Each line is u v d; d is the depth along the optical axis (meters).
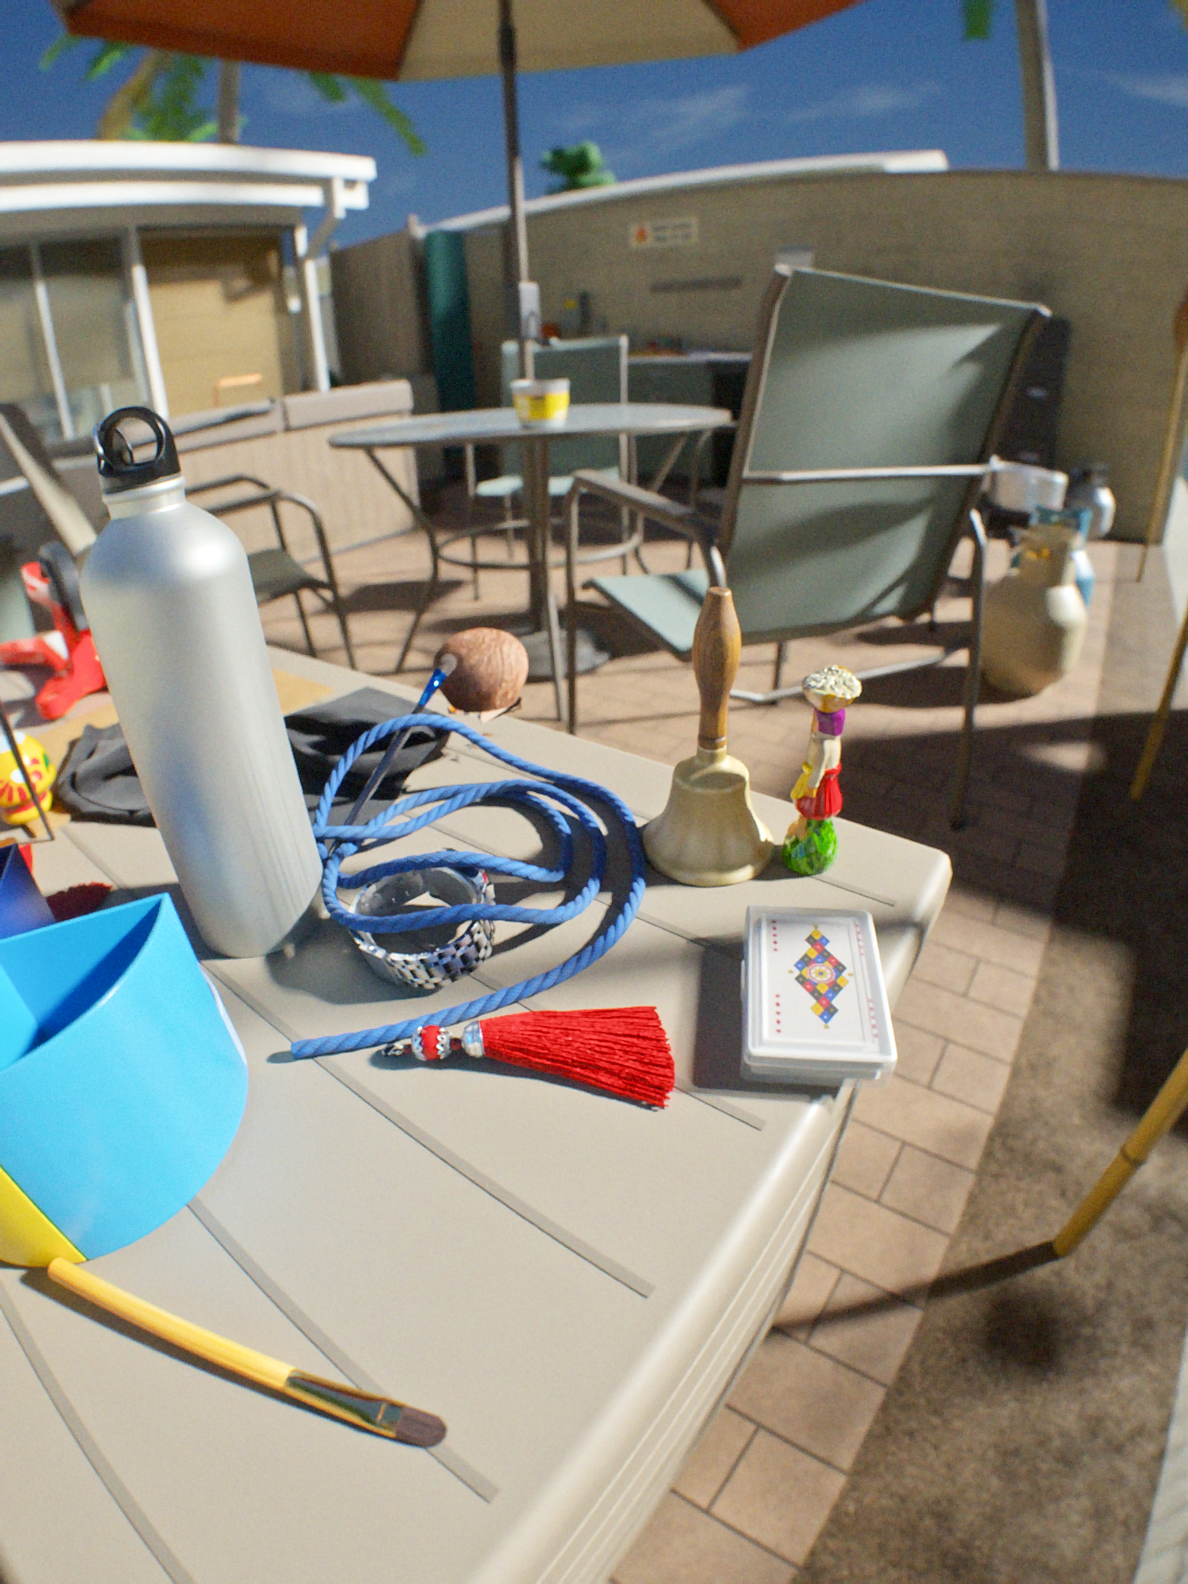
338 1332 0.225
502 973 0.379
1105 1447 0.538
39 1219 0.217
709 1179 0.276
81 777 0.529
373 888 0.403
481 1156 0.289
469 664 0.521
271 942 0.391
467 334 5.346
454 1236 0.259
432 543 2.095
